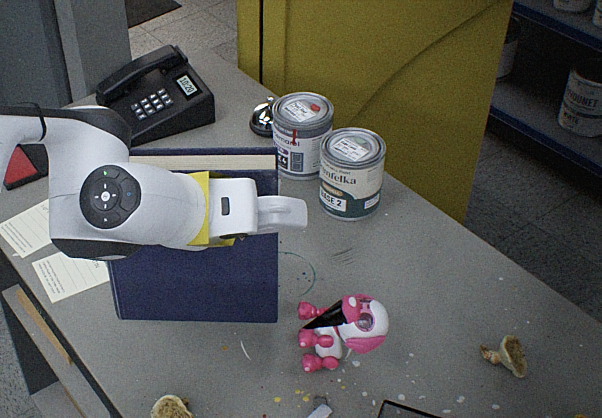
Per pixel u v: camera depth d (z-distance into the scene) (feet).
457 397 3.824
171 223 3.008
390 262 4.490
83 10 5.631
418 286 4.343
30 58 7.705
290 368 4.048
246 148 3.754
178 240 3.156
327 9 5.961
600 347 3.937
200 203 3.138
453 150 6.572
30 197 5.231
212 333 4.263
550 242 8.508
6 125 2.809
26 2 7.139
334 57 6.200
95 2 5.647
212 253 3.993
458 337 4.073
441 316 4.181
